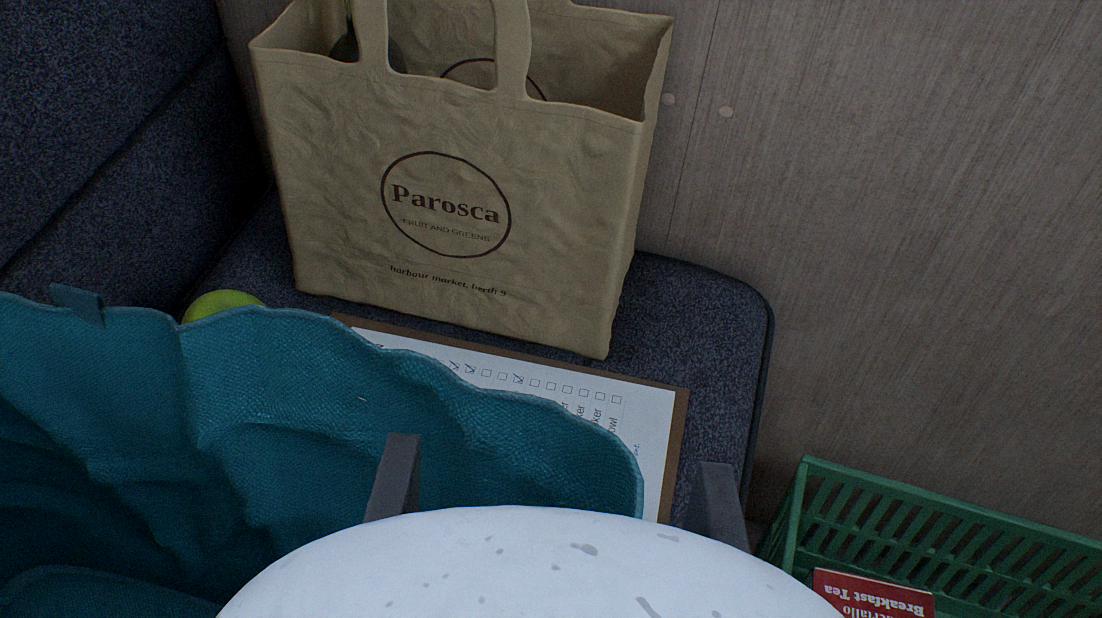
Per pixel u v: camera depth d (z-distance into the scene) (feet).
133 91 2.420
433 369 1.199
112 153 2.417
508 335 2.672
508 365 2.572
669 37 2.312
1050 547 3.204
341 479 1.478
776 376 3.270
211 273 2.800
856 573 3.700
